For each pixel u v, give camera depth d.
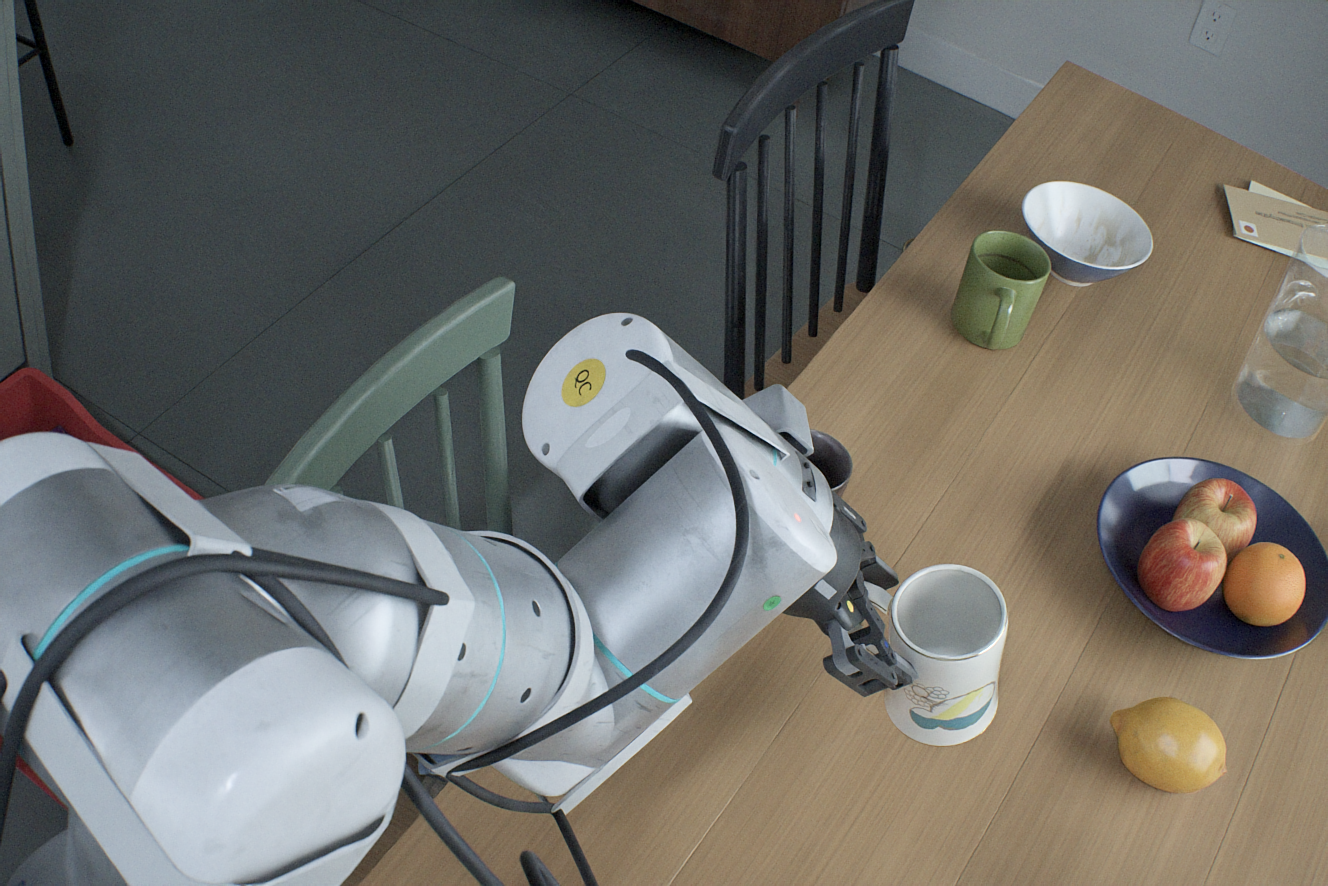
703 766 1.248
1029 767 1.290
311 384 2.525
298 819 0.485
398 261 2.756
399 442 2.467
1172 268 1.797
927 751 1.288
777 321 2.790
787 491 0.864
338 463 1.314
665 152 3.086
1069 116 1.990
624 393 0.876
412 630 0.634
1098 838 1.249
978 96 3.380
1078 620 1.407
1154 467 1.492
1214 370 1.681
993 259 1.653
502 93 3.150
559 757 0.837
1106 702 1.347
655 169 3.043
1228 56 3.026
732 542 0.827
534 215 2.895
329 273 2.711
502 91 3.154
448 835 0.569
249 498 0.621
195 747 0.466
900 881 1.199
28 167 2.803
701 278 2.839
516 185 2.949
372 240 2.785
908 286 1.695
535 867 0.667
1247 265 1.829
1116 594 1.435
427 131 3.028
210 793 0.459
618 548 0.849
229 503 0.614
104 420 2.407
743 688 1.306
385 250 2.772
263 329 2.595
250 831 0.466
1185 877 1.232
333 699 0.486
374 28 3.257
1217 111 3.110
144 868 0.471
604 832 1.195
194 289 2.637
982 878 1.210
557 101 3.156
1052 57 3.245
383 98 3.085
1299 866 1.251
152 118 2.950
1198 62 3.070
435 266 2.761
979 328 1.626
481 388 1.476
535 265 2.799
